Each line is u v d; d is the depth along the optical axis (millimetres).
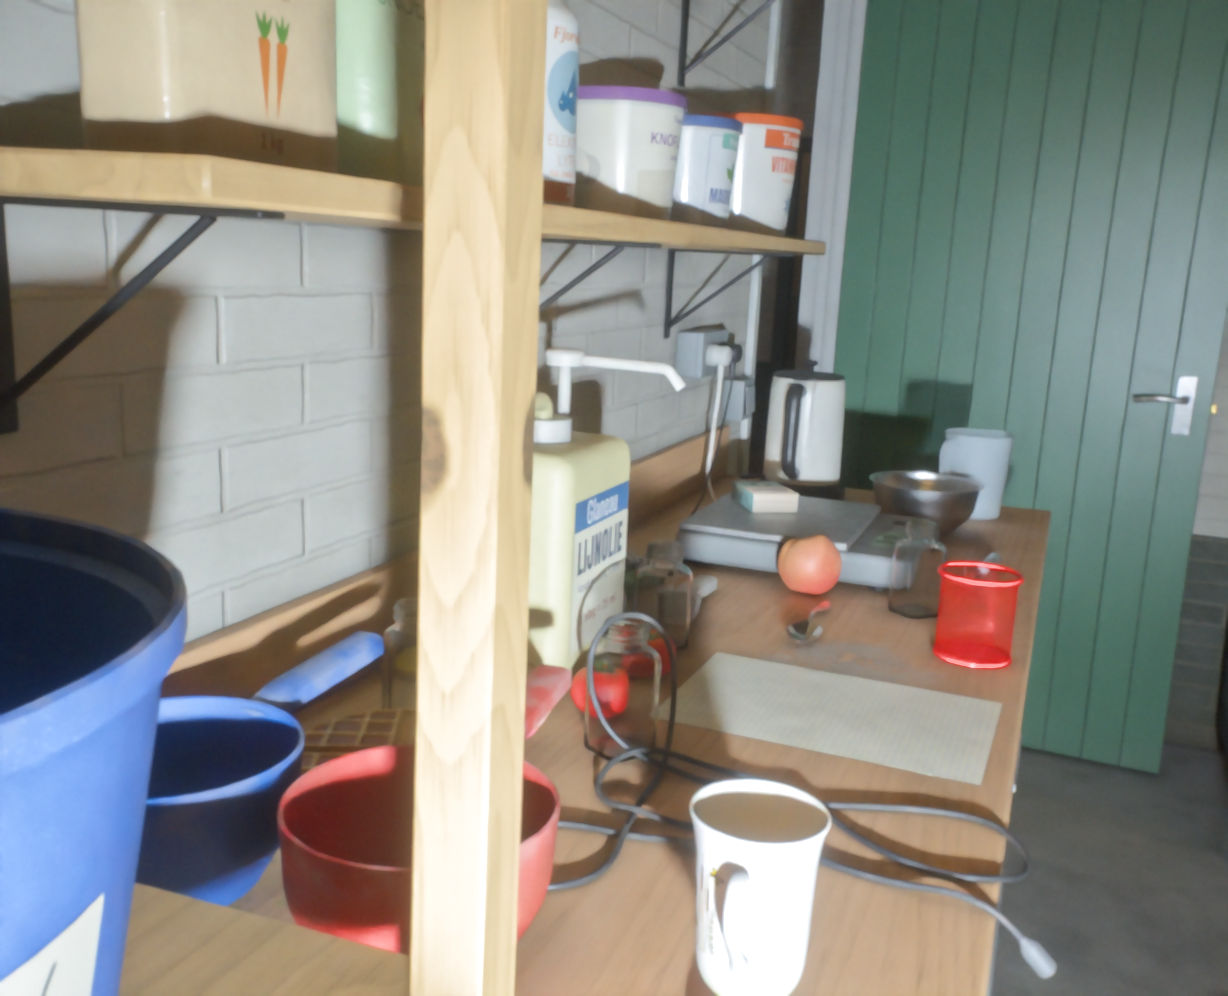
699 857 637
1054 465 3218
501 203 434
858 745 1068
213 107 698
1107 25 3006
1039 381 3198
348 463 1146
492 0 422
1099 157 3058
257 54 725
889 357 3340
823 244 1929
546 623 1111
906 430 3355
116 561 466
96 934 359
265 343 1009
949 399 3296
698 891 642
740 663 1267
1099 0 3004
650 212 1336
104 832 349
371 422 1175
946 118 3183
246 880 765
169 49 668
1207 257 3002
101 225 833
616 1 1630
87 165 601
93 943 358
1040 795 3090
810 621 1382
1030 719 3355
